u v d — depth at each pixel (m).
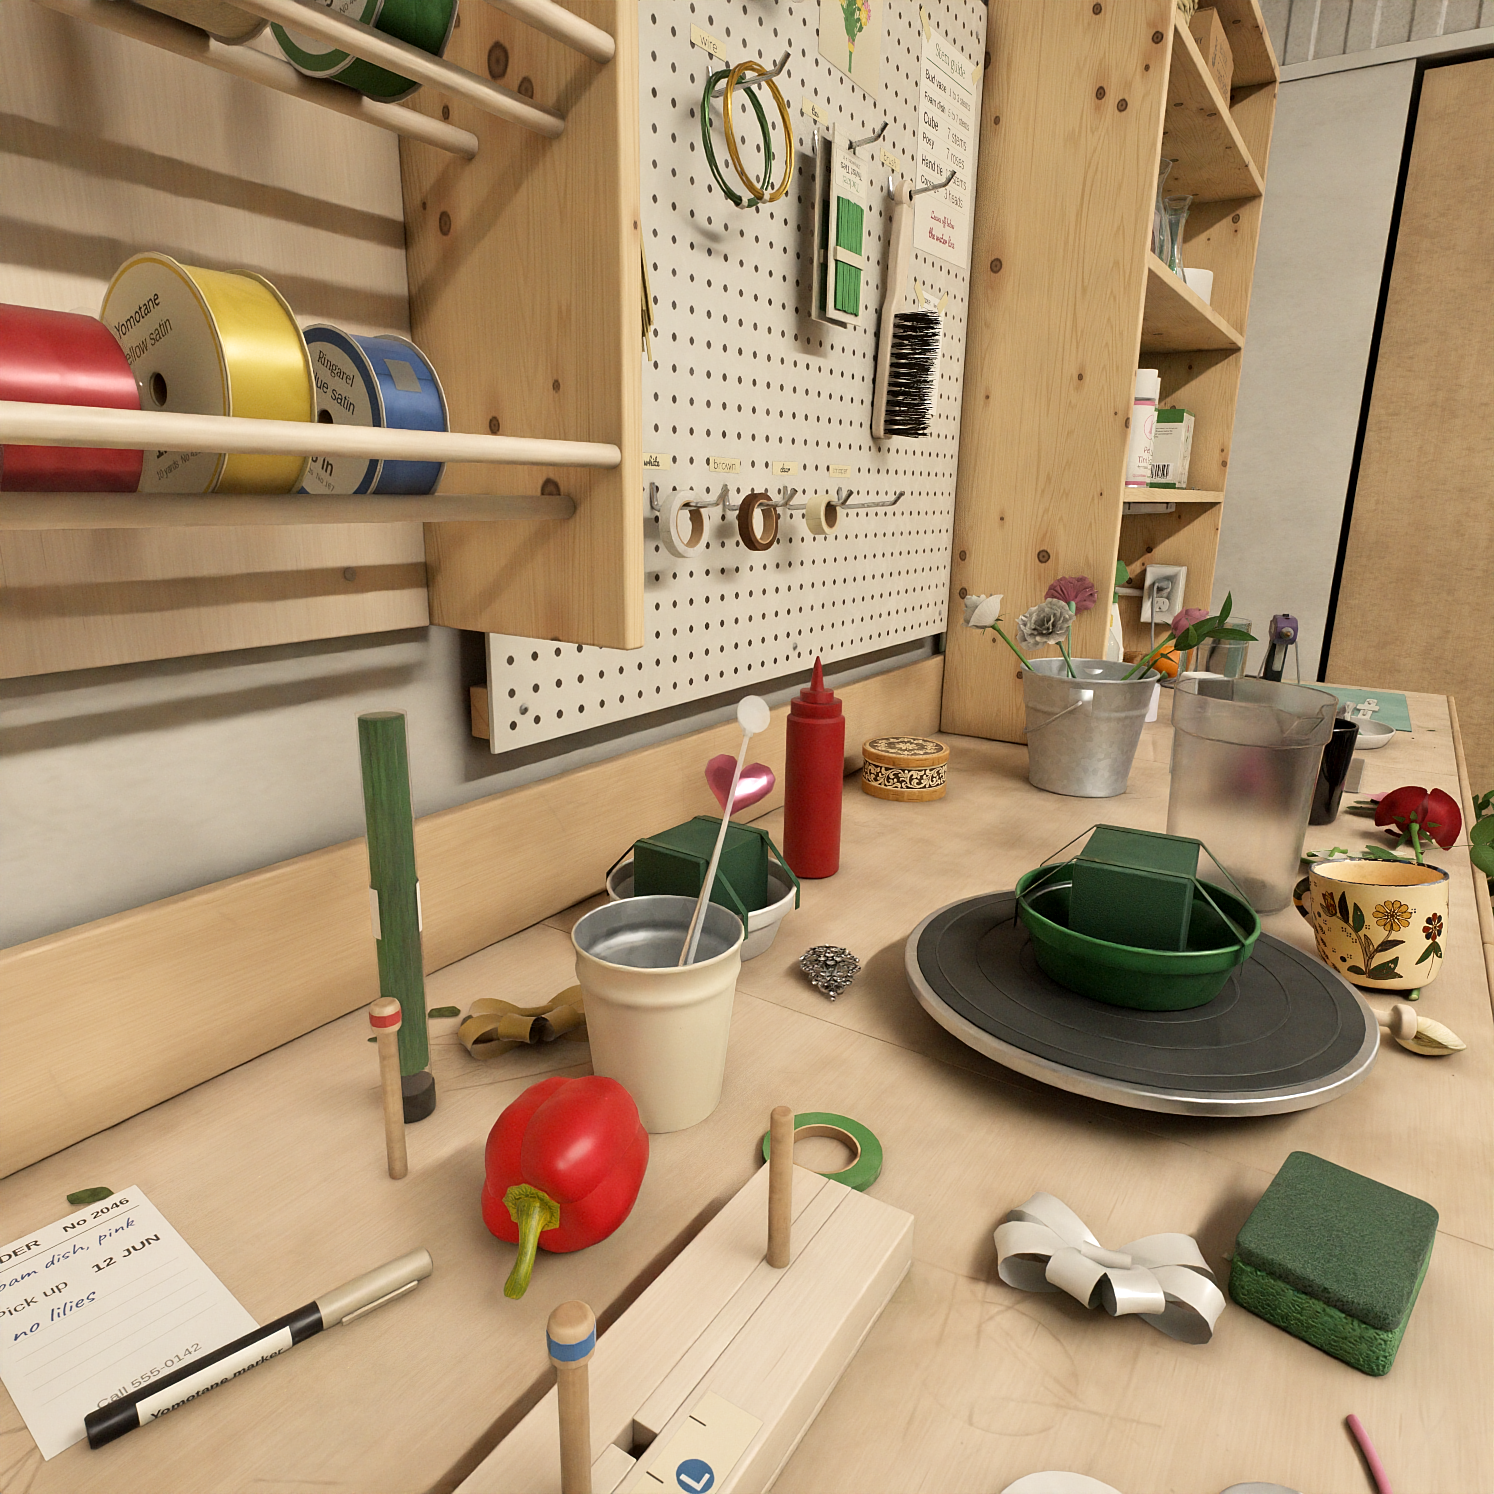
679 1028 0.540
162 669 0.569
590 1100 0.471
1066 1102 0.599
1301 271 2.108
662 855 0.760
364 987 0.690
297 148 0.571
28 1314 0.434
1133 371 1.270
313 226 0.586
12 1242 0.475
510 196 0.584
